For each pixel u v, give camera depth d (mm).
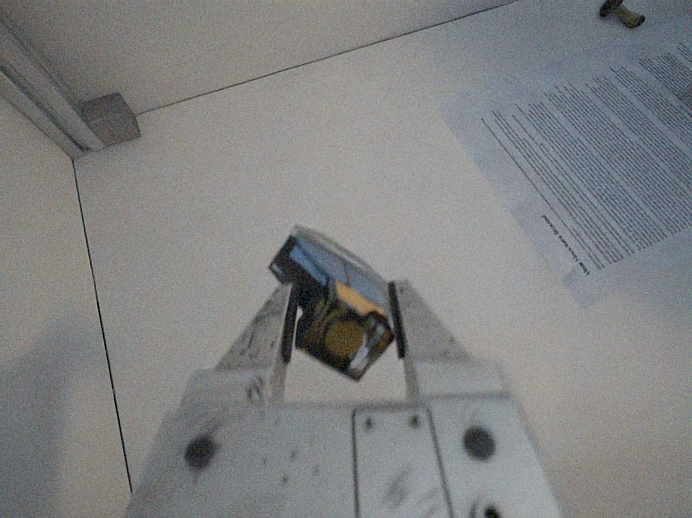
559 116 431
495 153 407
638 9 517
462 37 488
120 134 398
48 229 304
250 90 443
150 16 346
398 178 392
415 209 376
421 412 75
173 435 73
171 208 374
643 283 346
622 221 373
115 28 342
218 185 386
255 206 376
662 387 307
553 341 322
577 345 321
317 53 458
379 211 375
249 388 93
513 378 309
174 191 382
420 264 351
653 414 299
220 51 403
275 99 438
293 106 433
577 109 436
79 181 386
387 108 434
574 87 451
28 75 311
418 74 458
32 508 191
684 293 342
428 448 69
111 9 328
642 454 286
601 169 400
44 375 235
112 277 342
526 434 70
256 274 345
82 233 356
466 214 375
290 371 309
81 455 239
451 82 453
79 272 323
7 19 296
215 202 377
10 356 215
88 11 322
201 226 365
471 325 327
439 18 491
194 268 347
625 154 409
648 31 497
